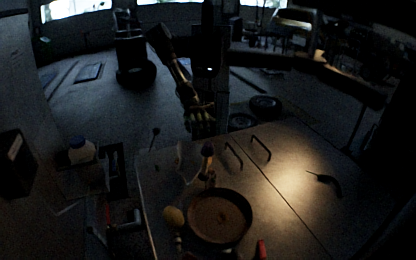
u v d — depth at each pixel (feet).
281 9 23.790
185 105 2.482
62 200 2.075
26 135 1.551
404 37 15.974
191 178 2.284
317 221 1.845
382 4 0.677
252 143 3.010
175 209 1.860
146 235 4.076
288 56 1.424
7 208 0.950
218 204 2.072
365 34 20.352
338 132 7.696
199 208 2.026
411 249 0.615
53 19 18.580
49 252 1.324
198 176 2.400
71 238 1.942
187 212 1.894
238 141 3.048
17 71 1.439
